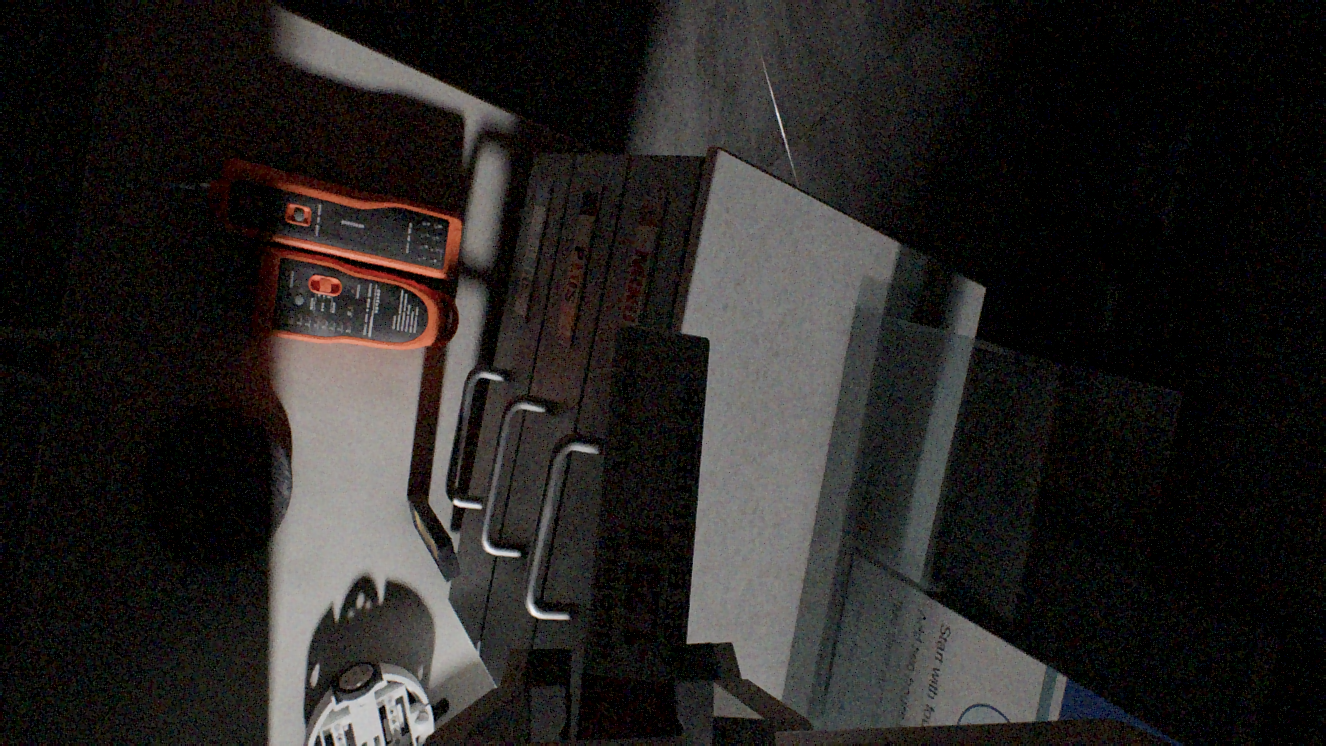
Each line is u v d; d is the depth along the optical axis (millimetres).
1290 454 1989
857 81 1818
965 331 520
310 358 544
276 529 539
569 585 447
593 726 168
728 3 1582
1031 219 2302
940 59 1968
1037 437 2203
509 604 511
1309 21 1781
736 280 403
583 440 423
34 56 999
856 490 483
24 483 711
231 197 479
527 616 486
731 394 413
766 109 1680
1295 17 1761
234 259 508
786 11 1669
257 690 559
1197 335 2071
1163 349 1980
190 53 478
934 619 435
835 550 480
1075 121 2261
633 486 176
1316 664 1511
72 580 486
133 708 517
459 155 580
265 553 548
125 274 477
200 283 500
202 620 532
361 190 546
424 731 608
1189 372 2079
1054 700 380
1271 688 1503
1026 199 2272
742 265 403
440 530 538
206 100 486
